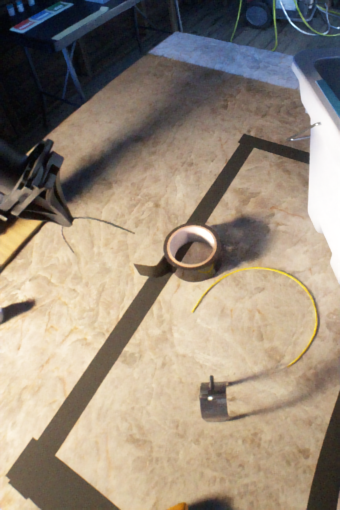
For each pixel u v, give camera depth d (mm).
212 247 659
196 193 759
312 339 524
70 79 2360
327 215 598
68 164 802
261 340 524
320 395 455
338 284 605
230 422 422
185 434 406
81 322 522
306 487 365
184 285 595
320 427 418
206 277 600
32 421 403
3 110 1814
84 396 432
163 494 357
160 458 382
